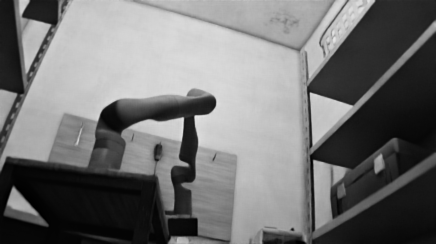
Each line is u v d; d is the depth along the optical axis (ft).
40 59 4.711
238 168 7.447
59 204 3.530
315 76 5.667
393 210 3.710
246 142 7.813
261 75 8.895
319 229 4.472
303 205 7.486
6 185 2.769
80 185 2.860
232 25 9.274
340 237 4.441
